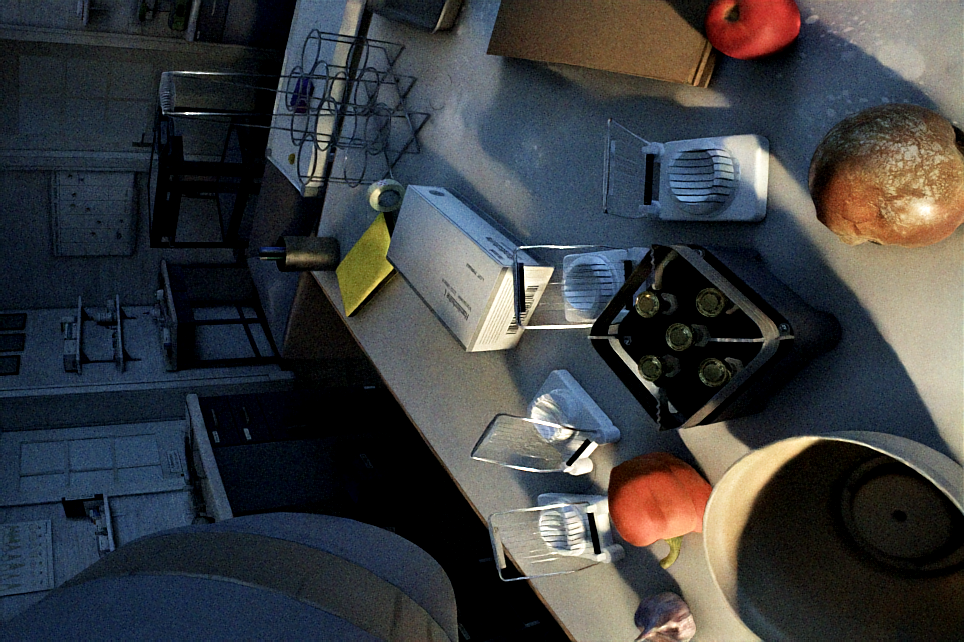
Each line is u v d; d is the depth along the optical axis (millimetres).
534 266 609
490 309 624
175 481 3353
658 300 410
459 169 769
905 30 312
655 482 437
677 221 487
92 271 4562
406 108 889
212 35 3291
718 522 345
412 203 742
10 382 3696
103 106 3984
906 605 298
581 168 580
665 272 428
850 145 301
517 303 497
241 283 5269
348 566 93
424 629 88
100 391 3865
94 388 3874
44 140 3921
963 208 279
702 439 474
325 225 1207
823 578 340
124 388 3961
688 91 464
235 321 4269
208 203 4655
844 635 297
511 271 599
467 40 738
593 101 558
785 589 337
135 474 3740
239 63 4212
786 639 301
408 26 876
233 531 96
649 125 503
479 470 762
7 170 3758
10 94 3604
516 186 670
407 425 2962
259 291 2309
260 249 1092
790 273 403
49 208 4066
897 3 313
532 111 637
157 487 3272
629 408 543
